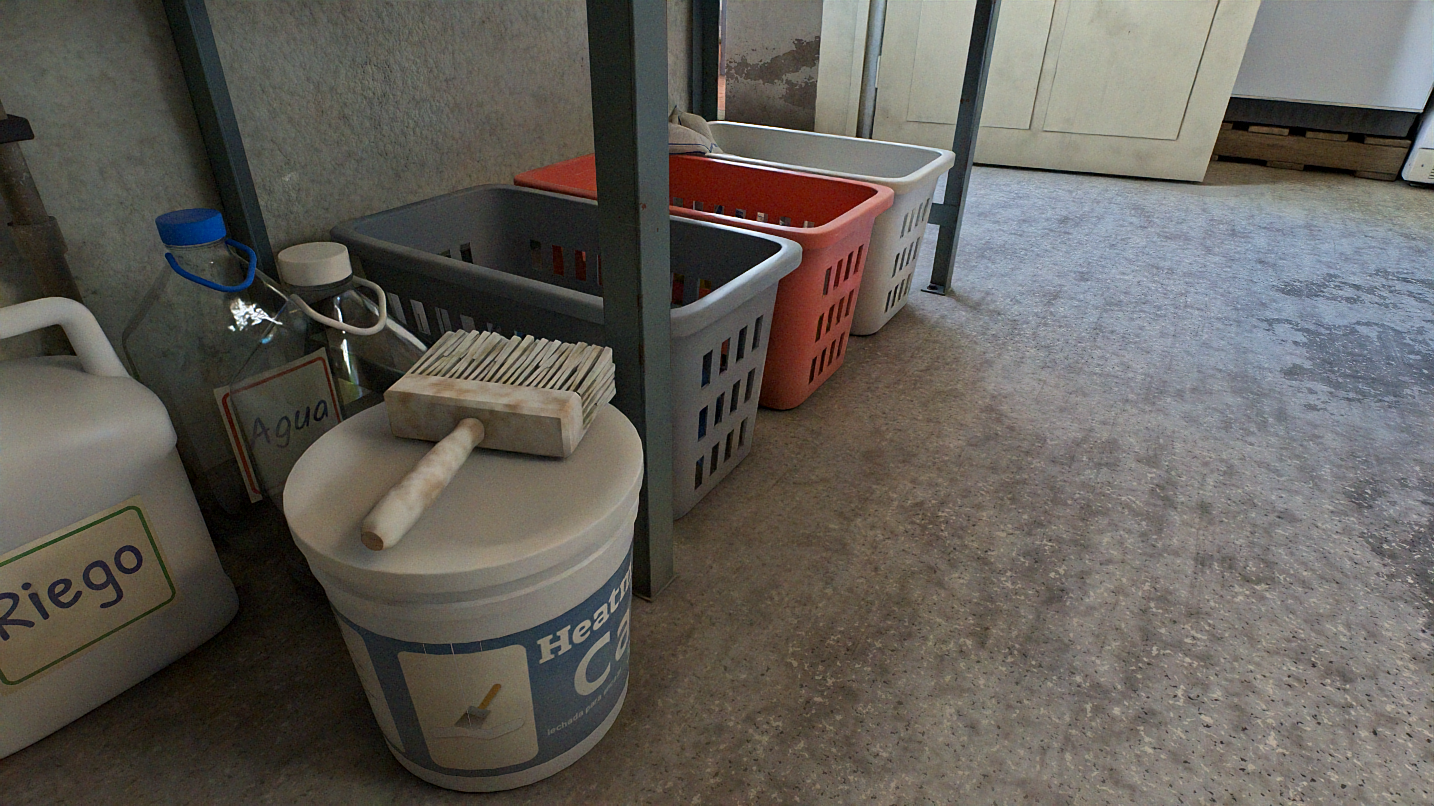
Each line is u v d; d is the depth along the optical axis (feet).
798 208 3.916
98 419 1.957
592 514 1.670
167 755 2.022
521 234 3.603
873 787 1.979
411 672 1.698
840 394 3.766
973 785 1.989
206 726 2.099
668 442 2.348
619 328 2.103
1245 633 2.461
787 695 2.222
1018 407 3.687
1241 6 6.762
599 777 1.990
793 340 3.383
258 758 2.019
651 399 2.194
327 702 2.173
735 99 9.844
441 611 1.570
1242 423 3.595
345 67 3.163
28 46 2.315
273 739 2.068
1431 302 4.954
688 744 2.078
